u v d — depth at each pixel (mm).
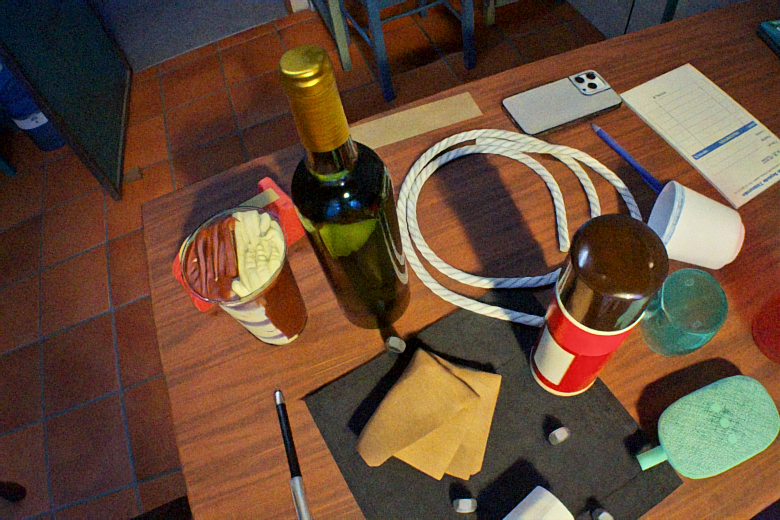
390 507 424
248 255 413
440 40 2192
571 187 587
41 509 1289
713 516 391
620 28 2012
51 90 1503
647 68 684
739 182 564
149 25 2539
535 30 2183
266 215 433
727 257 472
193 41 2396
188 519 1173
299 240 584
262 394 492
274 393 492
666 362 469
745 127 608
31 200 1949
